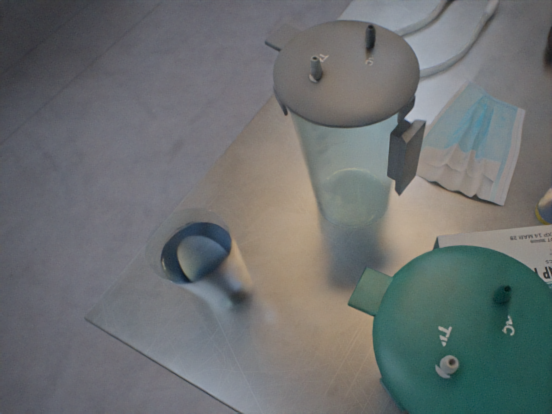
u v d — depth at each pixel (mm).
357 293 218
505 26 555
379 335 208
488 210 438
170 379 1234
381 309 213
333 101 269
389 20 561
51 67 1762
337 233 427
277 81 280
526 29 553
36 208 1477
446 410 192
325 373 370
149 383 1229
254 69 1756
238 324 388
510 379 195
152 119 1645
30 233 1435
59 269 1380
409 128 296
